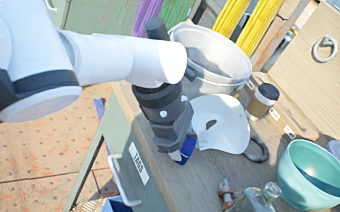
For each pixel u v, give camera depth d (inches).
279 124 42.10
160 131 26.78
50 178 64.96
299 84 48.38
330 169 34.97
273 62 60.36
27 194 61.17
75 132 74.95
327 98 45.21
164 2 65.00
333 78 44.57
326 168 35.22
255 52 52.99
